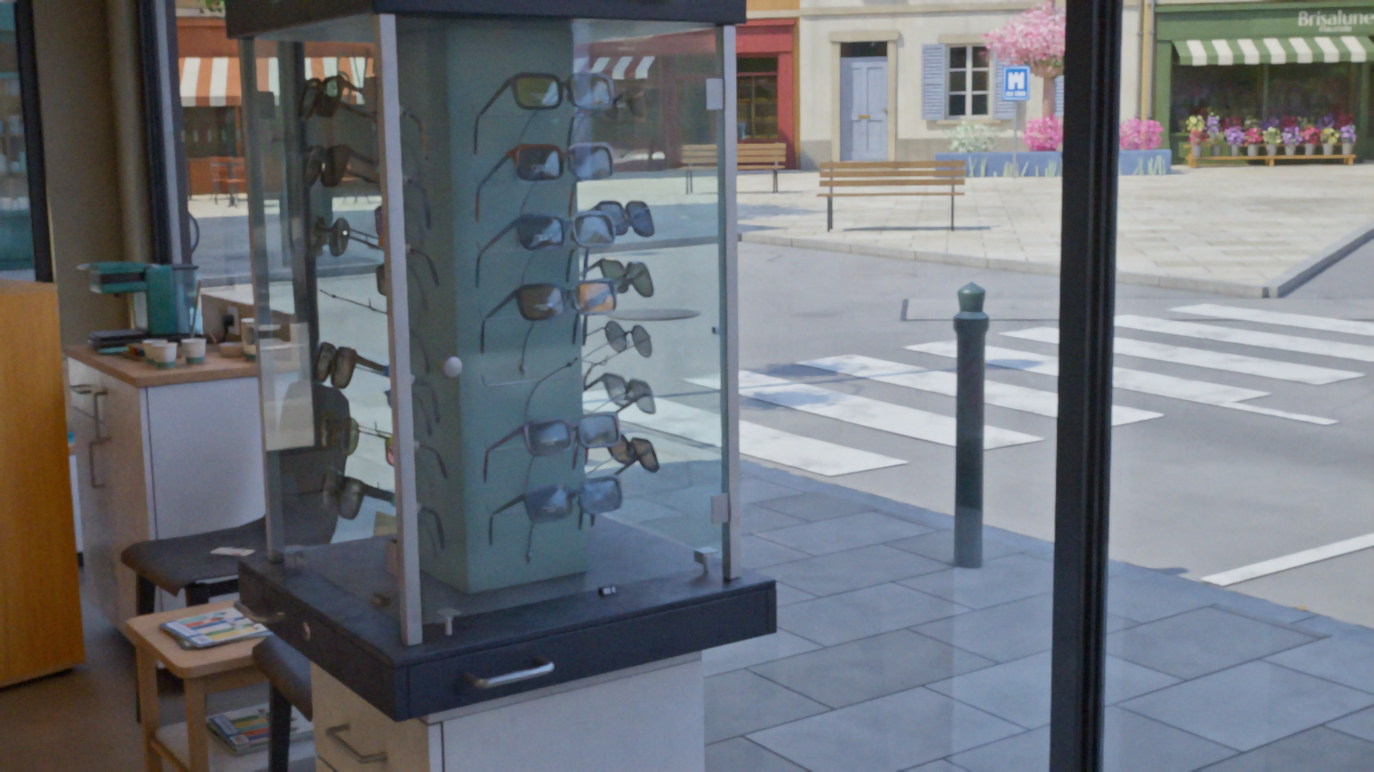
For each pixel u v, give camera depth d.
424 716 1.972
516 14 1.859
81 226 5.906
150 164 5.730
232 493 4.211
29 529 4.269
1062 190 2.106
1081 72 2.058
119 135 5.871
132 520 4.232
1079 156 2.075
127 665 4.468
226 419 4.177
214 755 3.366
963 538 5.334
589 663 1.999
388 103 1.794
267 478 2.265
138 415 4.070
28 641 4.295
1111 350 2.119
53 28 5.767
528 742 2.050
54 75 5.789
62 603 4.362
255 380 4.209
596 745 2.112
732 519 2.146
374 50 1.795
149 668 3.494
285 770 3.220
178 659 3.217
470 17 1.864
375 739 2.121
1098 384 2.112
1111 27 2.054
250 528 4.125
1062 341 2.133
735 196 2.084
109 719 4.048
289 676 3.013
